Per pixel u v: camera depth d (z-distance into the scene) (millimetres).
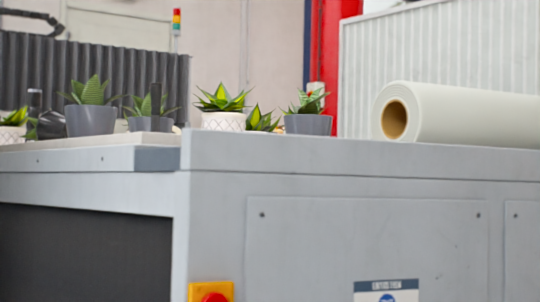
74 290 1941
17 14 5305
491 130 1905
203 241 1400
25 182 2208
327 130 2394
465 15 5620
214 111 2090
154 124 2508
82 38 6853
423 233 1658
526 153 1835
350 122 6550
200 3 7453
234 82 7614
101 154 1793
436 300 1670
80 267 1908
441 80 5769
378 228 1597
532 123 1978
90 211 1880
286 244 1482
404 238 1631
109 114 2269
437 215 1680
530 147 1993
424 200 1663
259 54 7770
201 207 1400
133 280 1698
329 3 6813
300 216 1500
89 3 6883
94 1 6920
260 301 1449
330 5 6809
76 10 6834
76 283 1943
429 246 1665
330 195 1546
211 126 2088
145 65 5619
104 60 5498
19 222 2265
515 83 5249
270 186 1475
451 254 1697
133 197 1664
